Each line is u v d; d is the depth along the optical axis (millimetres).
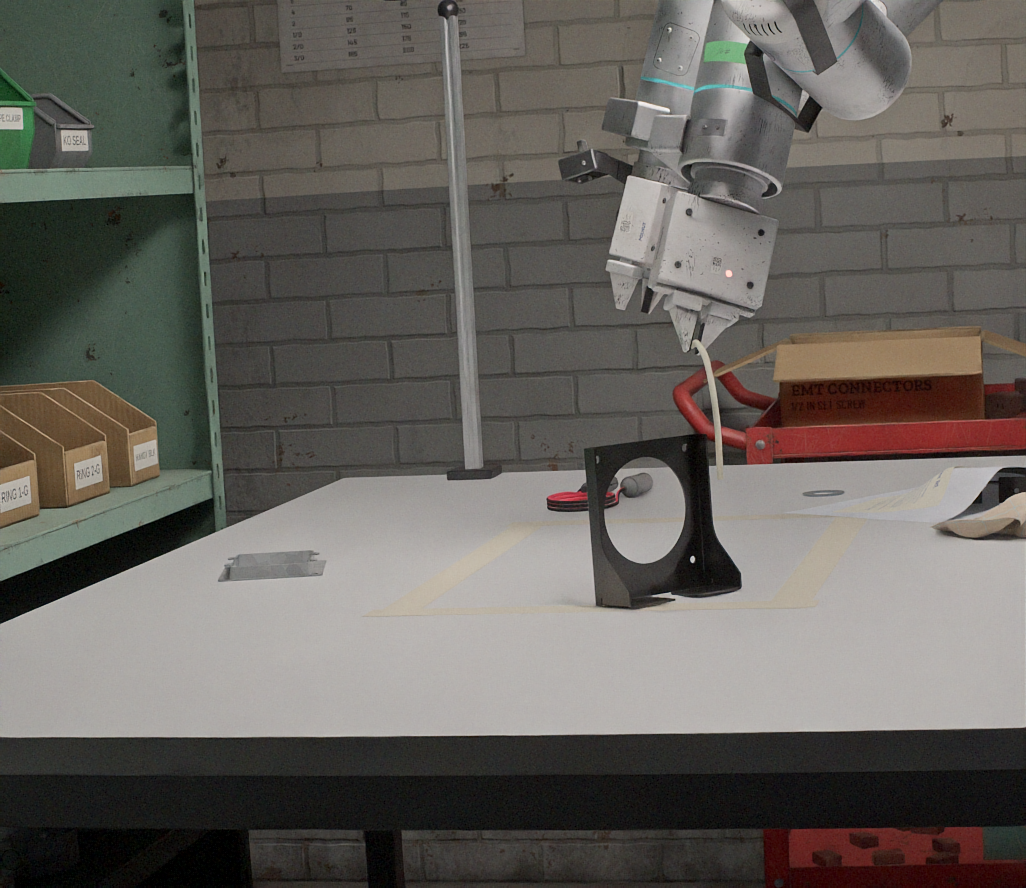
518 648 2122
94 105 3151
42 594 3236
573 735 1778
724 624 2178
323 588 2508
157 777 1859
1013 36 4233
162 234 3150
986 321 4295
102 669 2129
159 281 3158
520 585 2457
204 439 3168
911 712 1780
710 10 2678
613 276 2715
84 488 2872
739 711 1820
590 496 2301
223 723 1880
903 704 1808
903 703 1811
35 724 1912
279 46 4497
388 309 4508
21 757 1870
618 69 4378
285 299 4545
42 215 3181
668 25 2694
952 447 3661
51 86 3160
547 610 2301
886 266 4320
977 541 2565
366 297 4514
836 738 1737
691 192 2383
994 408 4054
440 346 4496
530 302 4454
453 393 4500
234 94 4524
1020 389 4119
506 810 1804
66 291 3185
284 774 1827
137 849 2876
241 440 4591
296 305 4542
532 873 4566
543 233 4436
